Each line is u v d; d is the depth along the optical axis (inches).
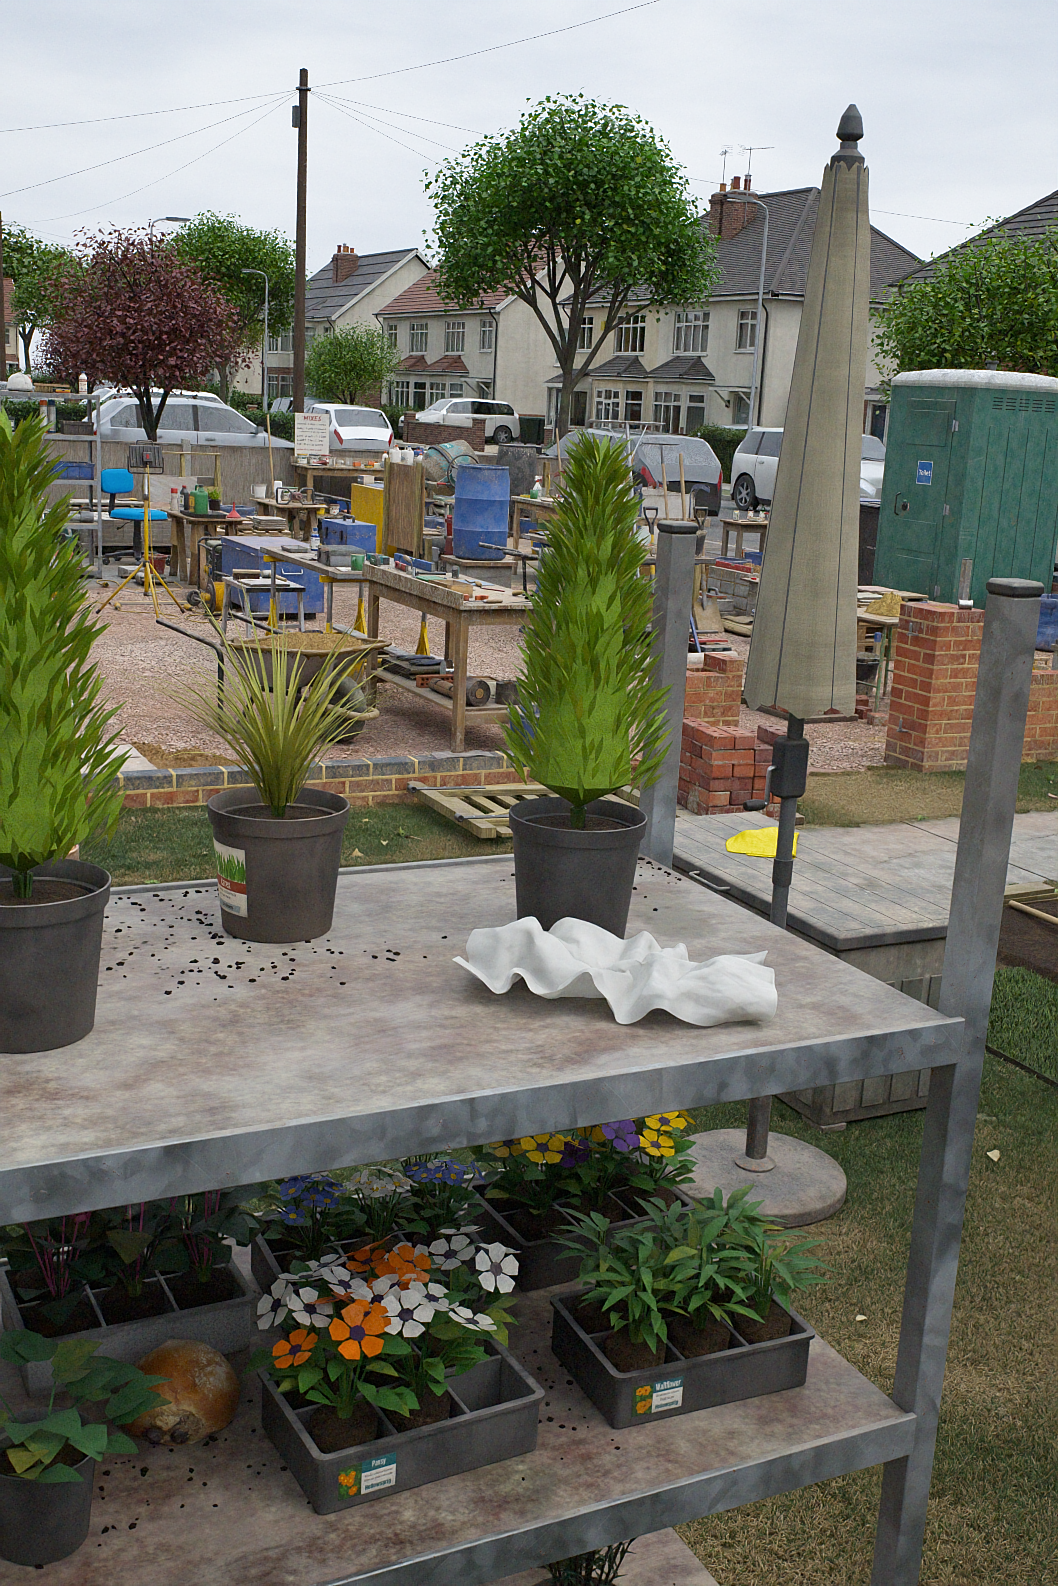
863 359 138.17
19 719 45.81
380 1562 49.40
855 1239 148.90
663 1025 52.77
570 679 56.84
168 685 398.58
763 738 297.09
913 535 582.33
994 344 1041.35
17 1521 47.92
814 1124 171.25
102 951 56.76
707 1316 58.34
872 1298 138.56
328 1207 60.10
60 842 46.55
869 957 167.48
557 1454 54.90
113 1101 45.10
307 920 58.65
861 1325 134.18
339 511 835.78
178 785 277.47
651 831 72.04
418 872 68.08
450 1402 53.78
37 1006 47.55
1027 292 1018.05
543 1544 51.33
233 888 58.19
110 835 47.59
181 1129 43.64
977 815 53.09
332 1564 49.21
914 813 309.79
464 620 331.51
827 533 139.09
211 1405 54.34
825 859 191.83
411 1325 51.67
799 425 138.57
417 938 59.87
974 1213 154.24
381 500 622.07
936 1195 56.11
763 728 296.96
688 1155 69.37
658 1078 48.99
